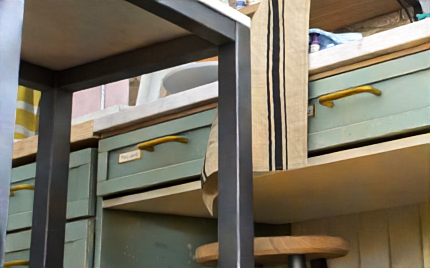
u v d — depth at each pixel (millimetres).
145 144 1231
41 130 1052
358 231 1779
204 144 1215
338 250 1319
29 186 1416
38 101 2501
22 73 1011
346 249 1350
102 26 924
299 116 1086
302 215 1665
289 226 1841
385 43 1030
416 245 1679
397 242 1708
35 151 1446
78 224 1346
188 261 1512
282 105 1116
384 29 1918
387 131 1013
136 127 1323
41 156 1040
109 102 2238
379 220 1747
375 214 1756
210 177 1114
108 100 2243
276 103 1124
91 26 922
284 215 1642
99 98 2269
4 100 592
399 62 1025
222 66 928
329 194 1385
